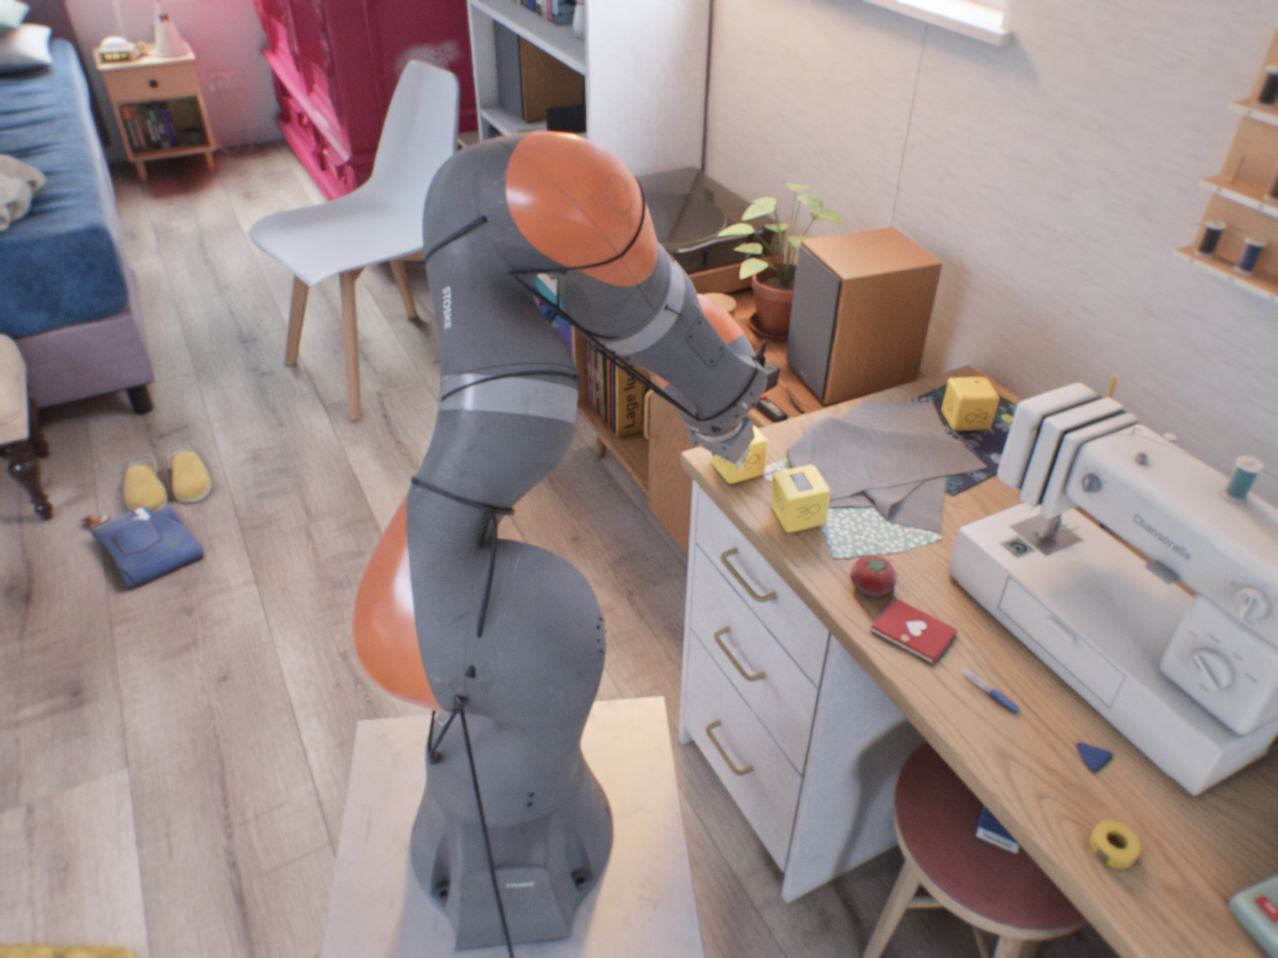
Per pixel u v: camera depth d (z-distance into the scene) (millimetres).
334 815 1873
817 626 1363
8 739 2000
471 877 971
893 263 1728
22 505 2588
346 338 2831
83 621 2262
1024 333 1716
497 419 892
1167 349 1472
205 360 3184
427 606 873
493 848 987
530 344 910
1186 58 1326
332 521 2557
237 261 3765
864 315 1741
